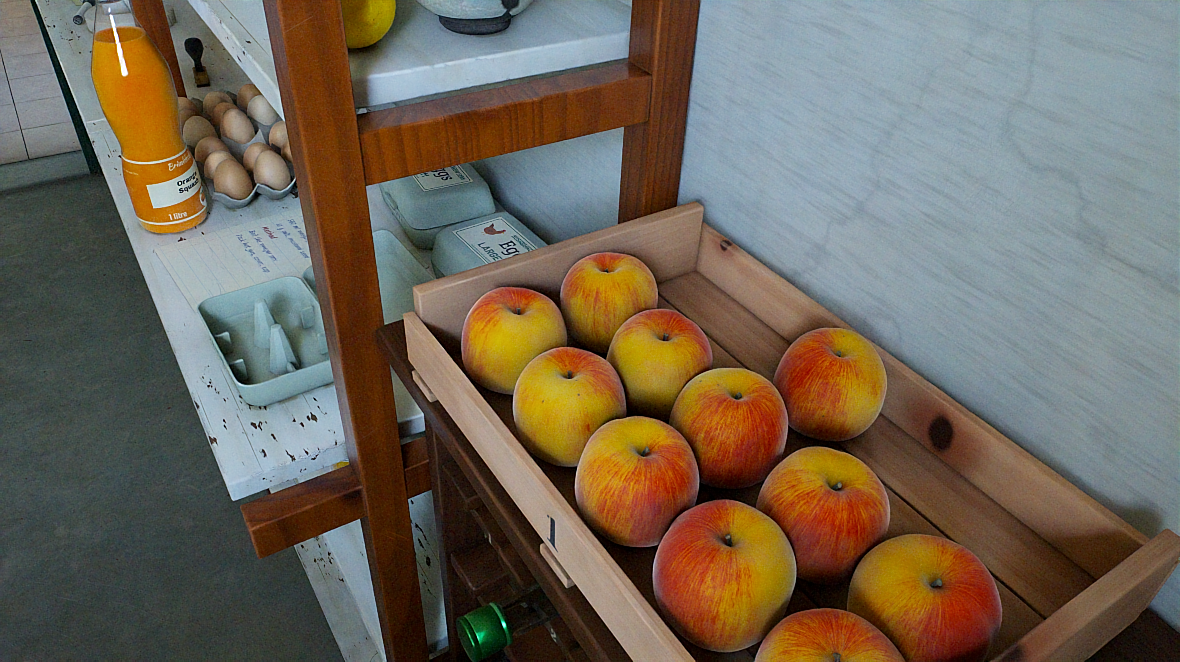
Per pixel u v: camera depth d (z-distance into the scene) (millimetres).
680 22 666
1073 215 474
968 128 513
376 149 590
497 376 562
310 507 737
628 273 599
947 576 415
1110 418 492
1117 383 482
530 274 623
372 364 685
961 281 550
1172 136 419
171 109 953
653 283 613
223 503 1796
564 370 524
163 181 981
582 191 935
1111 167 449
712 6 671
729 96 685
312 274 917
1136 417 478
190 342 866
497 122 630
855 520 442
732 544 432
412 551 836
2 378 2067
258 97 1204
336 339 656
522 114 638
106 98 919
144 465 1869
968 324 556
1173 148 421
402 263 934
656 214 675
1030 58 468
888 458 561
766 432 497
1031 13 460
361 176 592
